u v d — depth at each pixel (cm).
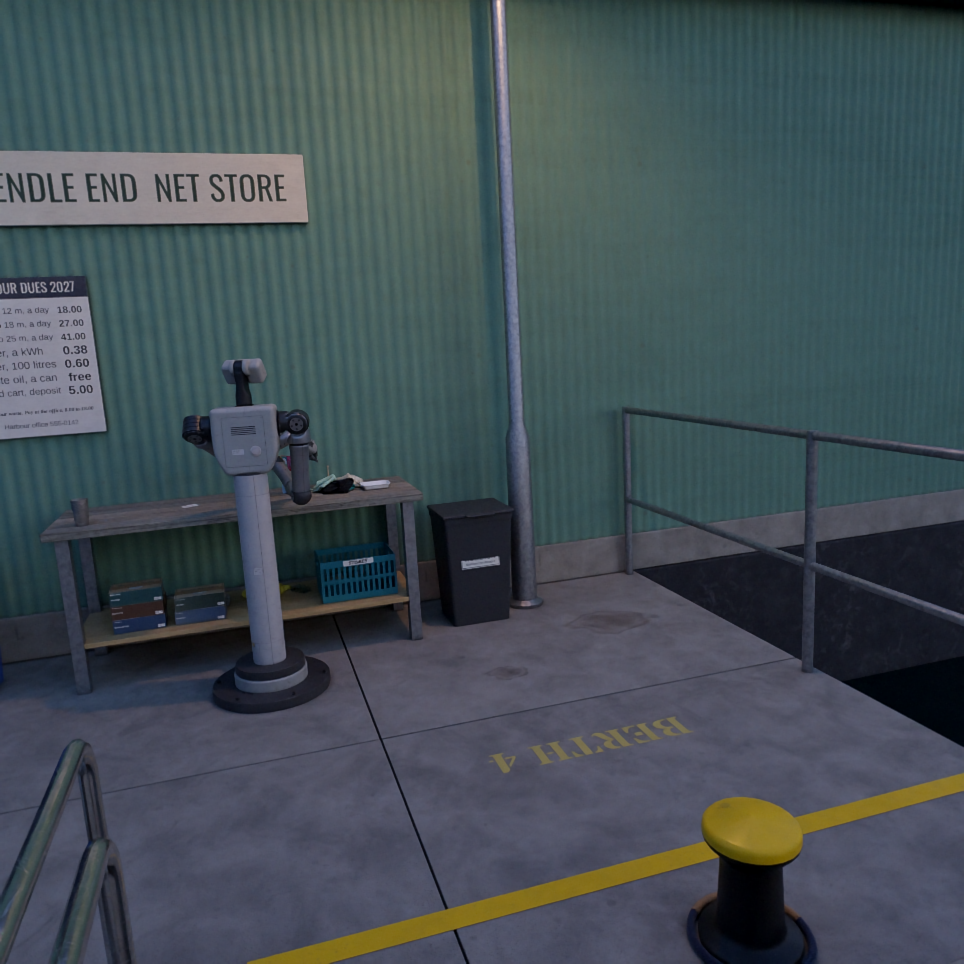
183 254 412.8
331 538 460.0
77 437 411.3
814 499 338.3
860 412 557.0
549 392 485.3
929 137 538.1
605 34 459.8
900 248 545.5
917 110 531.3
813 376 540.1
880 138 526.2
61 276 395.1
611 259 483.1
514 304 432.3
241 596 430.7
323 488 418.5
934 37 527.4
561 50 454.8
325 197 429.7
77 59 385.1
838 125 515.5
